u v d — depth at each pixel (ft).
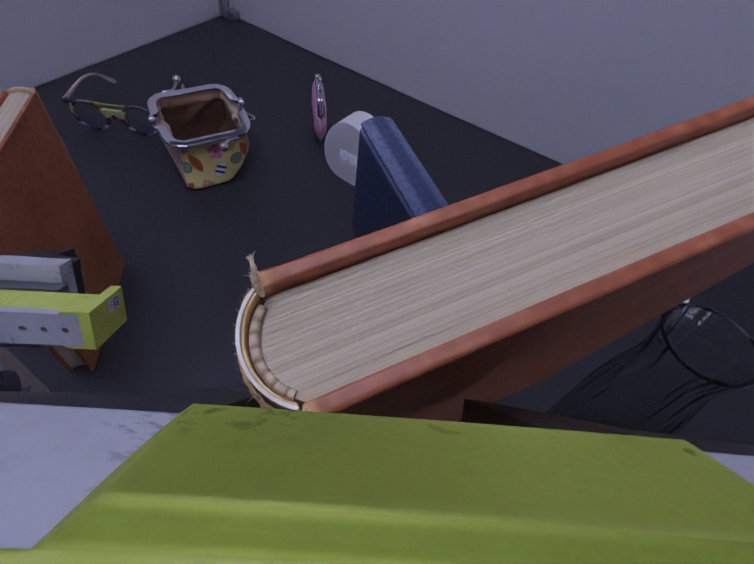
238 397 0.254
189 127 2.228
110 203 2.024
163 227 1.972
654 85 2.106
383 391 0.202
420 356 0.208
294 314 0.223
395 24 2.607
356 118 2.071
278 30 3.095
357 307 0.227
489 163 2.506
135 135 2.327
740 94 1.962
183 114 2.168
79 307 0.761
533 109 2.473
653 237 0.254
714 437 1.644
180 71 2.733
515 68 2.392
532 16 2.202
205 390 0.281
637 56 2.073
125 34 2.741
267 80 2.779
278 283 0.220
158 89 2.595
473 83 2.567
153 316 1.701
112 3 2.600
